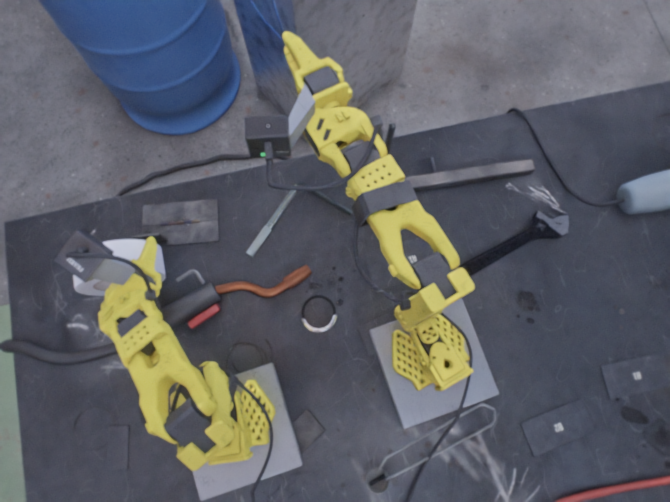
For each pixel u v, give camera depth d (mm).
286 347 701
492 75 1785
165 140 1707
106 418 674
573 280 729
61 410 676
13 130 1712
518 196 761
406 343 664
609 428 677
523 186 766
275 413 657
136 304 531
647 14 1863
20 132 1710
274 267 729
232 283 700
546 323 713
